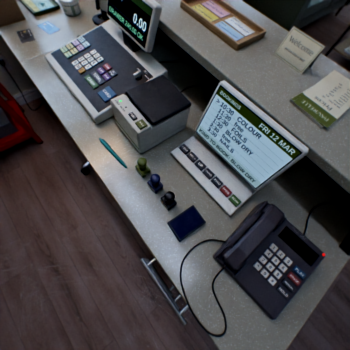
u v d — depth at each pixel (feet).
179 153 1.987
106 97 2.070
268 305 1.462
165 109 1.766
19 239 4.195
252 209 1.861
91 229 4.411
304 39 1.665
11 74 5.008
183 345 3.677
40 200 4.584
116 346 3.585
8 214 4.390
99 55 2.277
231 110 1.582
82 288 3.919
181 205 1.816
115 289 3.962
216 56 1.769
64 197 4.664
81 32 2.767
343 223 1.883
